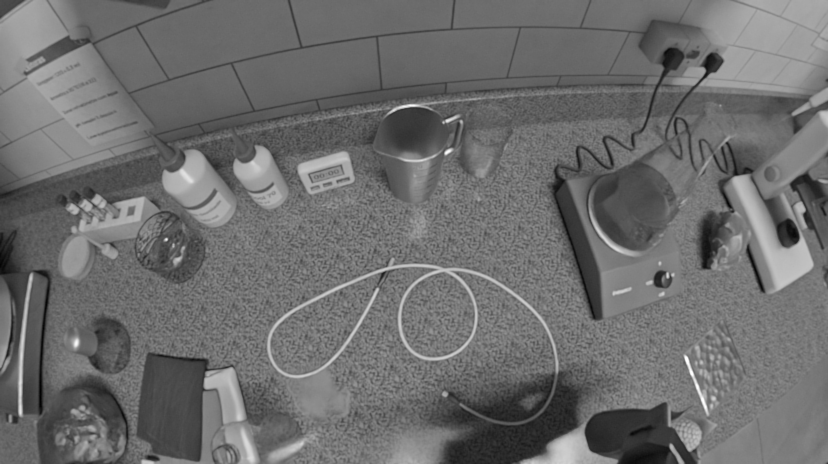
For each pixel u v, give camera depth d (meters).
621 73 0.548
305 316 0.471
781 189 0.446
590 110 0.602
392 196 0.555
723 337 0.432
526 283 0.490
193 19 0.347
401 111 0.478
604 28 0.455
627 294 0.437
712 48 0.434
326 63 0.459
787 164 0.417
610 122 0.628
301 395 0.422
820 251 0.487
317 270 0.501
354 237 0.524
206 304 0.474
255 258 0.509
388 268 0.490
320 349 0.451
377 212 0.542
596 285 0.446
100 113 0.417
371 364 0.443
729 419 0.369
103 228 0.472
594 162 0.584
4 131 0.360
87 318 0.451
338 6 0.383
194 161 0.439
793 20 0.399
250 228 0.531
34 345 0.388
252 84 0.462
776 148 0.620
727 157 0.599
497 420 0.407
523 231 0.527
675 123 0.628
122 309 0.463
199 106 0.472
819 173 0.590
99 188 0.542
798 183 0.400
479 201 0.550
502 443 0.392
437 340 0.457
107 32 0.315
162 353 0.437
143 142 0.503
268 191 0.503
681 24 0.440
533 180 0.567
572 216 0.497
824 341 0.395
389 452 0.390
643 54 0.507
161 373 0.413
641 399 0.404
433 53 0.474
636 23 0.446
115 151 0.501
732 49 0.490
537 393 0.420
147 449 0.367
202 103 0.469
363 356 0.447
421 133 0.517
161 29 0.343
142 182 0.562
